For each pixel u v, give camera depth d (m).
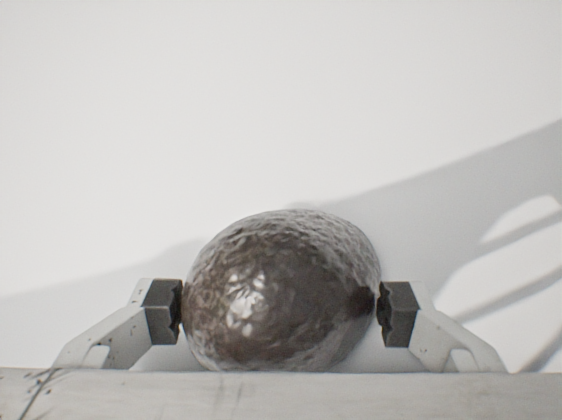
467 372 0.101
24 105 0.255
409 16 0.228
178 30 0.251
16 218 0.233
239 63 0.237
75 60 0.258
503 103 0.205
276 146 0.218
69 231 0.225
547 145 0.195
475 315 0.180
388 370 0.179
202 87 0.237
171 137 0.231
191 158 0.225
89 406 0.083
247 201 0.212
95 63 0.255
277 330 0.114
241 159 0.220
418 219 0.196
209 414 0.082
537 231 0.185
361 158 0.209
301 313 0.117
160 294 0.129
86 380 0.089
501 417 0.082
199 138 0.228
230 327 0.114
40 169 0.239
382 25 0.229
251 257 0.120
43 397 0.085
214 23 0.248
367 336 0.185
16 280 0.222
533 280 0.180
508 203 0.191
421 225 0.195
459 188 0.197
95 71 0.253
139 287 0.132
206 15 0.251
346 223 0.156
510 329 0.176
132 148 0.233
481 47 0.215
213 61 0.241
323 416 0.082
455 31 0.220
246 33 0.242
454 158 0.201
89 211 0.226
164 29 0.254
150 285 0.133
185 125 0.231
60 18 0.271
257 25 0.243
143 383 0.089
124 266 0.213
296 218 0.139
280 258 0.120
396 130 0.210
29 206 0.233
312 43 0.233
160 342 0.132
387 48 0.224
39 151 0.243
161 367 0.196
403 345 0.132
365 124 0.214
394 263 0.192
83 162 0.236
